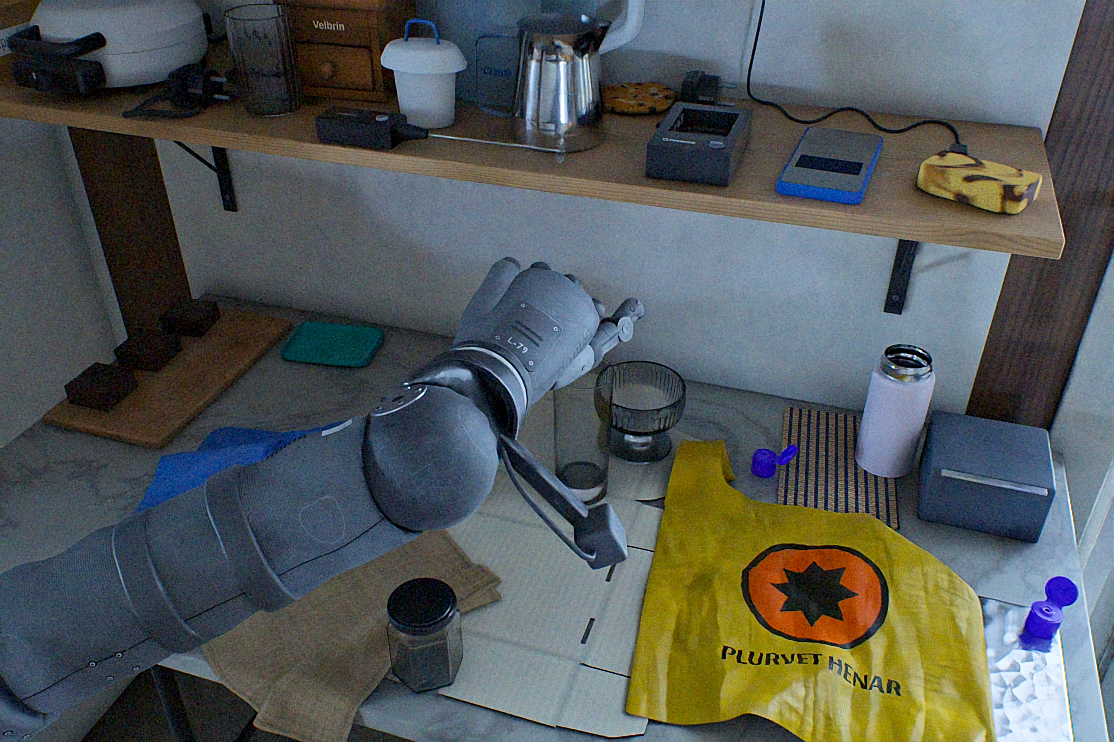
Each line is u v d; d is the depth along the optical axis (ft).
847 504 3.540
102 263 5.013
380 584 3.211
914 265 3.646
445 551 3.338
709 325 4.062
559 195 3.965
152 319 5.107
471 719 2.796
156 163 4.545
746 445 3.848
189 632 1.503
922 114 3.357
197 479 3.599
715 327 4.058
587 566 3.284
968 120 3.320
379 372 4.279
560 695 2.852
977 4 3.130
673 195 2.837
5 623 1.450
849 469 3.705
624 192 2.882
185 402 4.014
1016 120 3.273
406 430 1.520
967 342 3.740
